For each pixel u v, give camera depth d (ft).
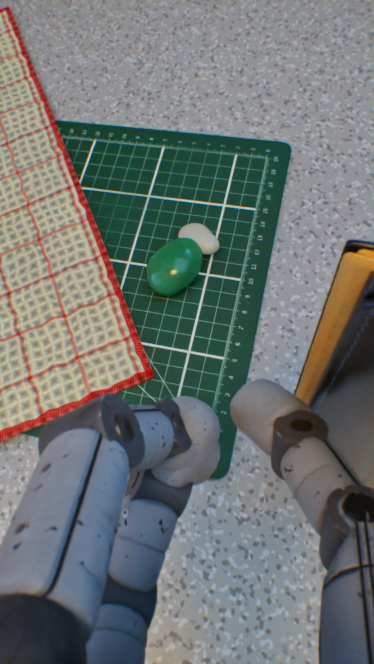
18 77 1.285
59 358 0.976
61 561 0.260
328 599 0.359
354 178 1.063
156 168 1.124
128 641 0.430
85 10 1.362
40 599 0.242
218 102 1.184
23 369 0.977
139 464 0.408
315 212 1.045
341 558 0.376
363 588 0.349
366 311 0.308
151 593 0.476
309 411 0.543
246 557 0.827
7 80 1.286
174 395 0.931
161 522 0.489
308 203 1.054
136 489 0.495
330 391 0.471
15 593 0.246
